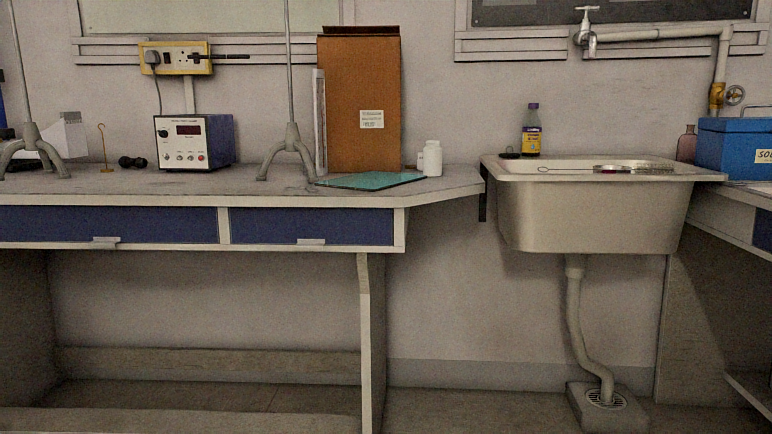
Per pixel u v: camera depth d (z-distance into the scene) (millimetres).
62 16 1537
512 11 1440
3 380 1533
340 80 1315
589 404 1523
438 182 1200
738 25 1401
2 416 1381
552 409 1584
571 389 1600
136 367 1723
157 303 1710
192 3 1498
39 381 1671
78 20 1529
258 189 1124
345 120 1337
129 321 1731
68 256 1697
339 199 1053
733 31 1406
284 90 1535
